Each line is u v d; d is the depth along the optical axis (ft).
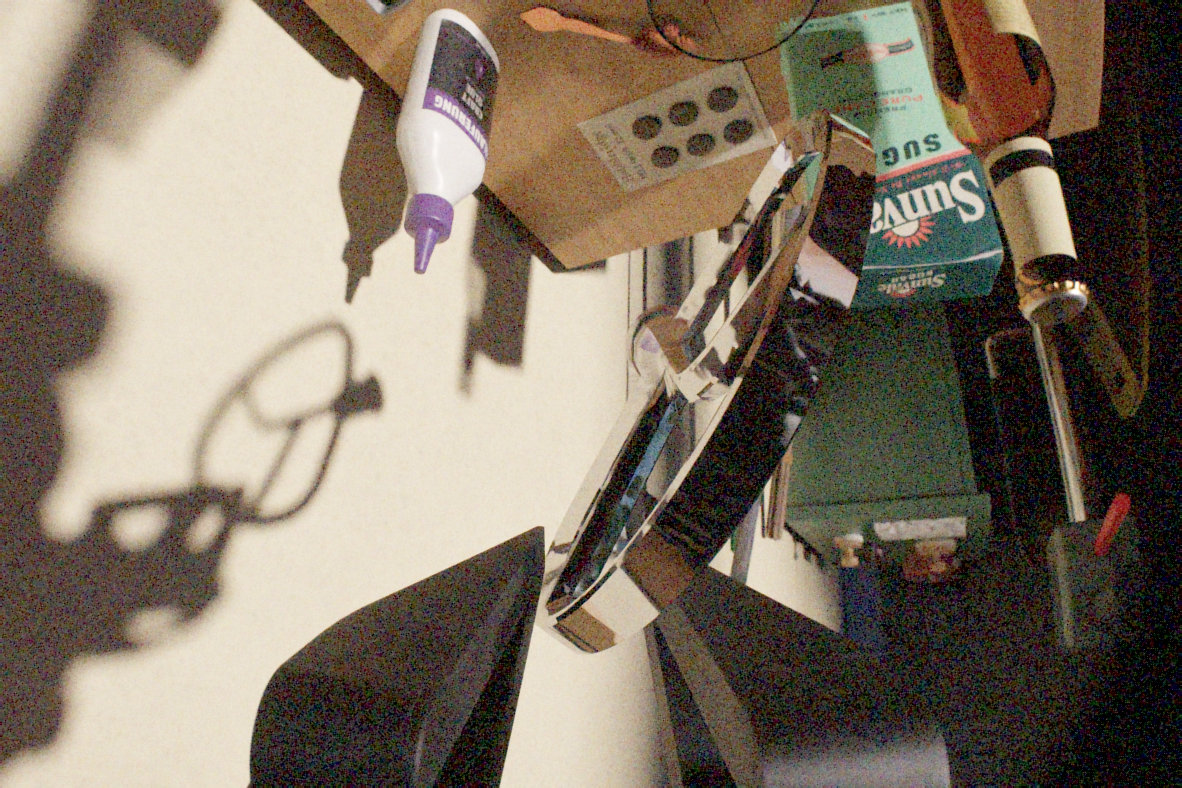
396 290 1.614
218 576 1.107
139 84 1.142
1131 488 6.809
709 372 0.418
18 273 0.926
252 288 1.274
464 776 0.307
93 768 0.871
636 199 1.865
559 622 0.386
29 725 0.815
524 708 1.734
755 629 0.267
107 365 1.018
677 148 1.660
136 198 1.106
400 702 0.217
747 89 1.463
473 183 1.331
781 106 1.495
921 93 1.094
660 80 1.484
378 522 1.434
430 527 1.565
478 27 1.426
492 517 1.770
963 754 7.941
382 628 0.272
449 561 1.599
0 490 0.854
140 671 0.964
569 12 1.361
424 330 1.674
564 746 1.854
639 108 1.561
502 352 1.950
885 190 1.054
